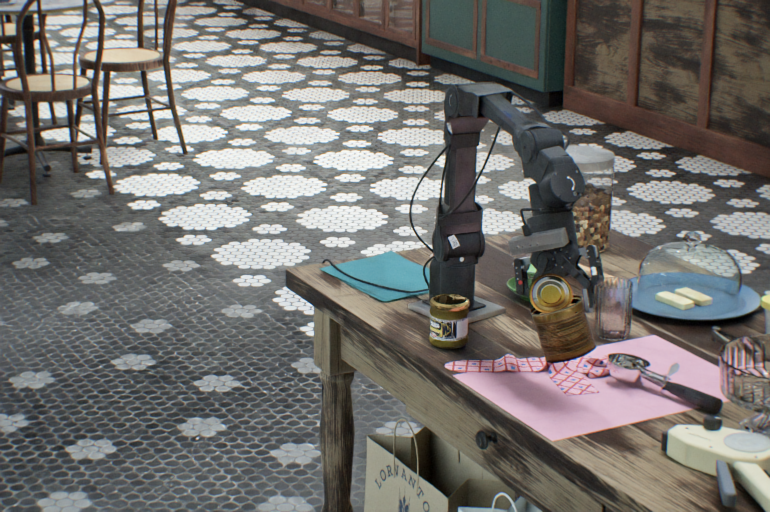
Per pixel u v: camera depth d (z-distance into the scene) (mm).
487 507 3020
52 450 4240
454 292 2904
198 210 6457
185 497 3978
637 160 7286
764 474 2211
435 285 2943
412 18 9417
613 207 6532
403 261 3222
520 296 3020
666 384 2549
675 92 7520
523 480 2592
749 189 6812
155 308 5322
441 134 7761
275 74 9176
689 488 2243
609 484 2262
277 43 10147
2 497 3972
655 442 2392
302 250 5948
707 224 6304
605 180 6943
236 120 8031
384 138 7674
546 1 8152
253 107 8325
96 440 4303
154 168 7101
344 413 3211
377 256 3251
